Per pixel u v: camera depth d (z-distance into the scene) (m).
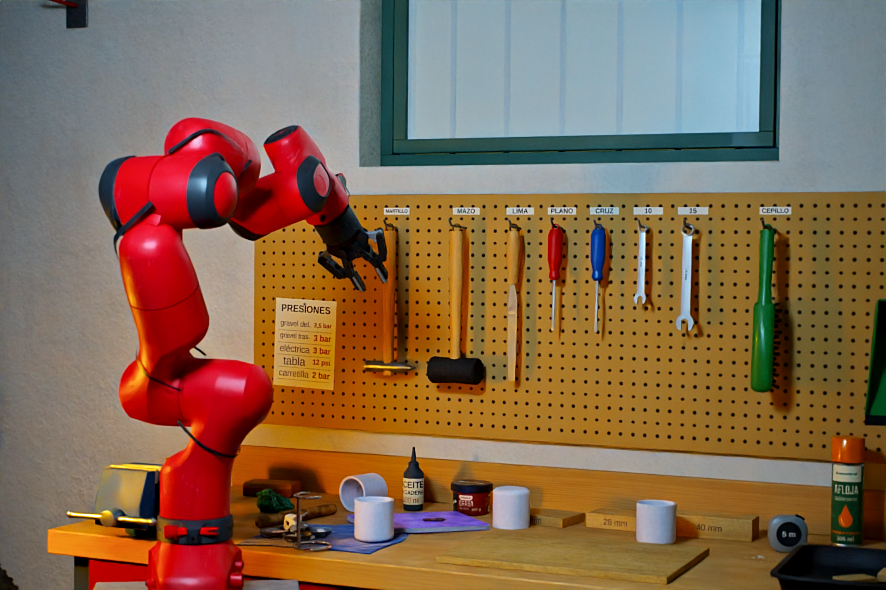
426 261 3.383
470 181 3.352
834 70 3.026
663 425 3.171
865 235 2.994
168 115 3.669
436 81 3.498
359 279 3.021
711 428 3.130
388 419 3.431
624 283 3.198
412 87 3.523
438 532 3.028
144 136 3.699
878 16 2.989
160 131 3.680
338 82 3.479
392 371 3.378
